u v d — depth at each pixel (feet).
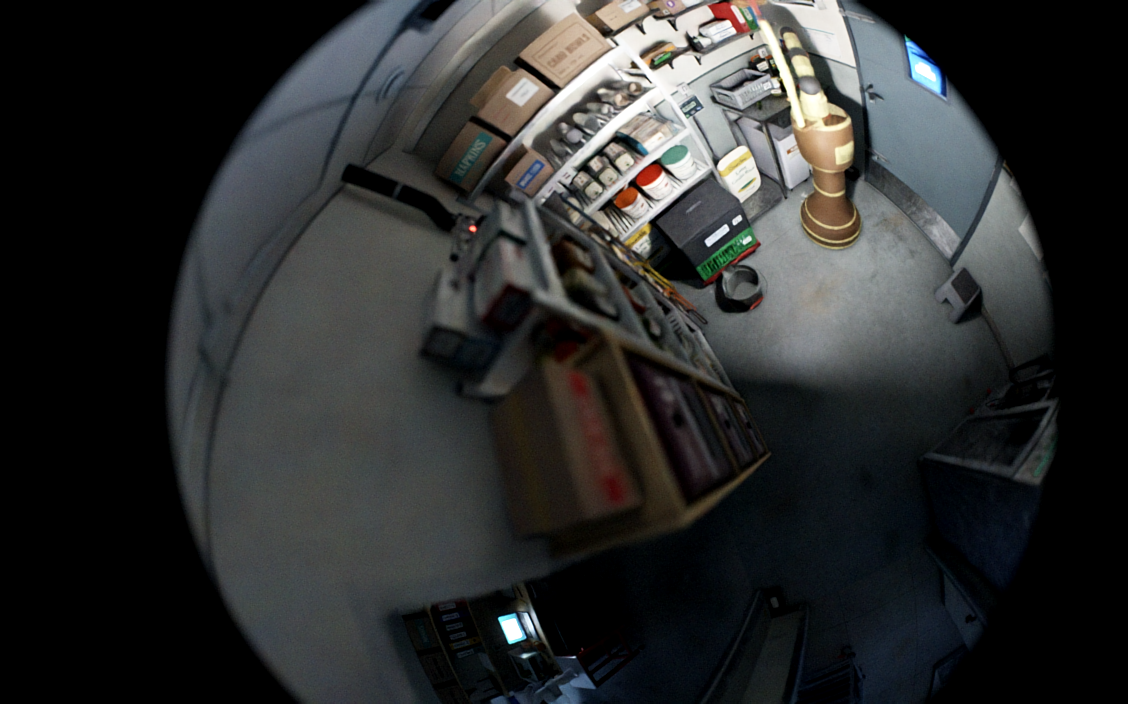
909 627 1.849
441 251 3.089
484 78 2.785
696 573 6.087
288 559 0.552
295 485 0.841
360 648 0.585
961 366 2.623
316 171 0.959
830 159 2.818
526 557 1.950
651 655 6.096
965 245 1.818
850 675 1.861
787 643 3.061
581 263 3.308
